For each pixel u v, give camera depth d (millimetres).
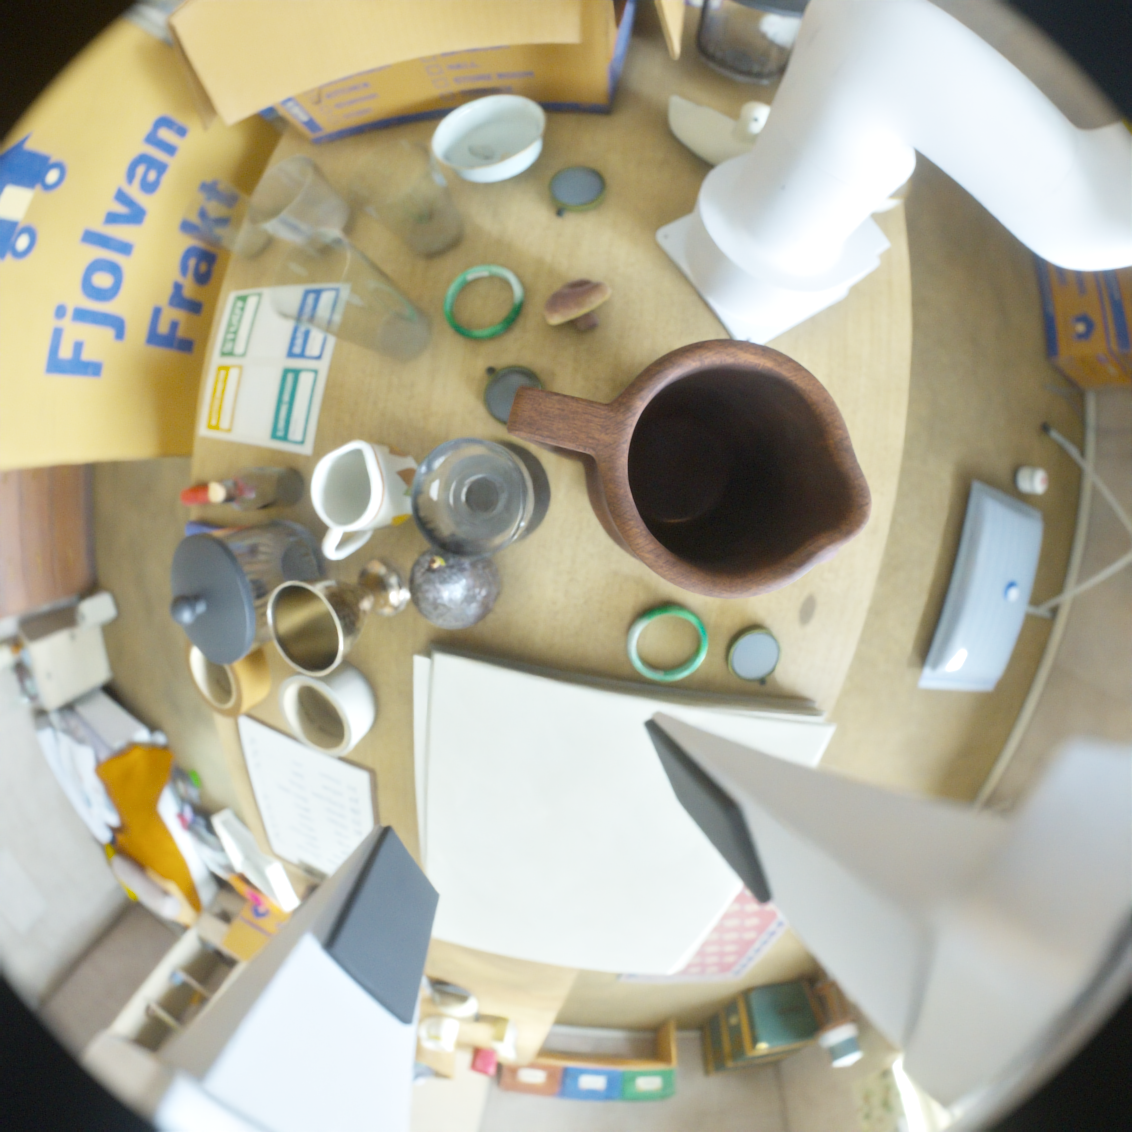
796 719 329
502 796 368
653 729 64
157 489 1212
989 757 1141
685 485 318
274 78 122
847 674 1122
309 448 345
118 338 276
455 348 320
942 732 1135
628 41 227
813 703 350
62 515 1068
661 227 285
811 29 52
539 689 341
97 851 1171
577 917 403
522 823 373
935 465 974
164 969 838
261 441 348
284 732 415
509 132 257
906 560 1039
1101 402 710
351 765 410
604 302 303
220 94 112
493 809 372
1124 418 590
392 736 399
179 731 1474
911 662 1096
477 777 366
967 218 751
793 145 120
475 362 321
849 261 211
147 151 157
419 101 234
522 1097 1138
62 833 905
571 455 251
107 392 288
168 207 251
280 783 434
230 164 304
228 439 351
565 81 214
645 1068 1268
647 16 210
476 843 386
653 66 236
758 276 222
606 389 318
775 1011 1316
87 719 1157
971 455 950
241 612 240
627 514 165
